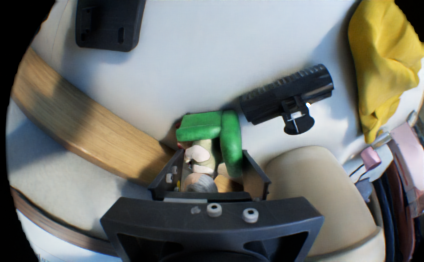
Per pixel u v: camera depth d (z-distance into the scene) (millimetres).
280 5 76
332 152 247
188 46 107
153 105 158
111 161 141
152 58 112
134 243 57
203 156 136
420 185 90
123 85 132
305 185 174
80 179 119
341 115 167
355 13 58
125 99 147
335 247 101
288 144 223
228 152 126
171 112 169
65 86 103
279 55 113
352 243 95
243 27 94
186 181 132
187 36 100
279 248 70
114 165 143
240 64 122
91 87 125
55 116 89
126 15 68
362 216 116
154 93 145
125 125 173
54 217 70
